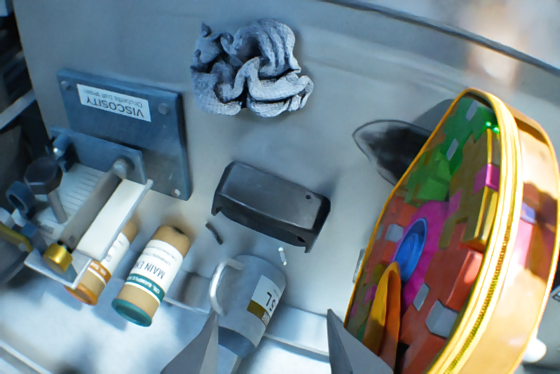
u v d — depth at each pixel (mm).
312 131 438
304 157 467
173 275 625
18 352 630
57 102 530
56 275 399
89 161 486
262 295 602
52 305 769
